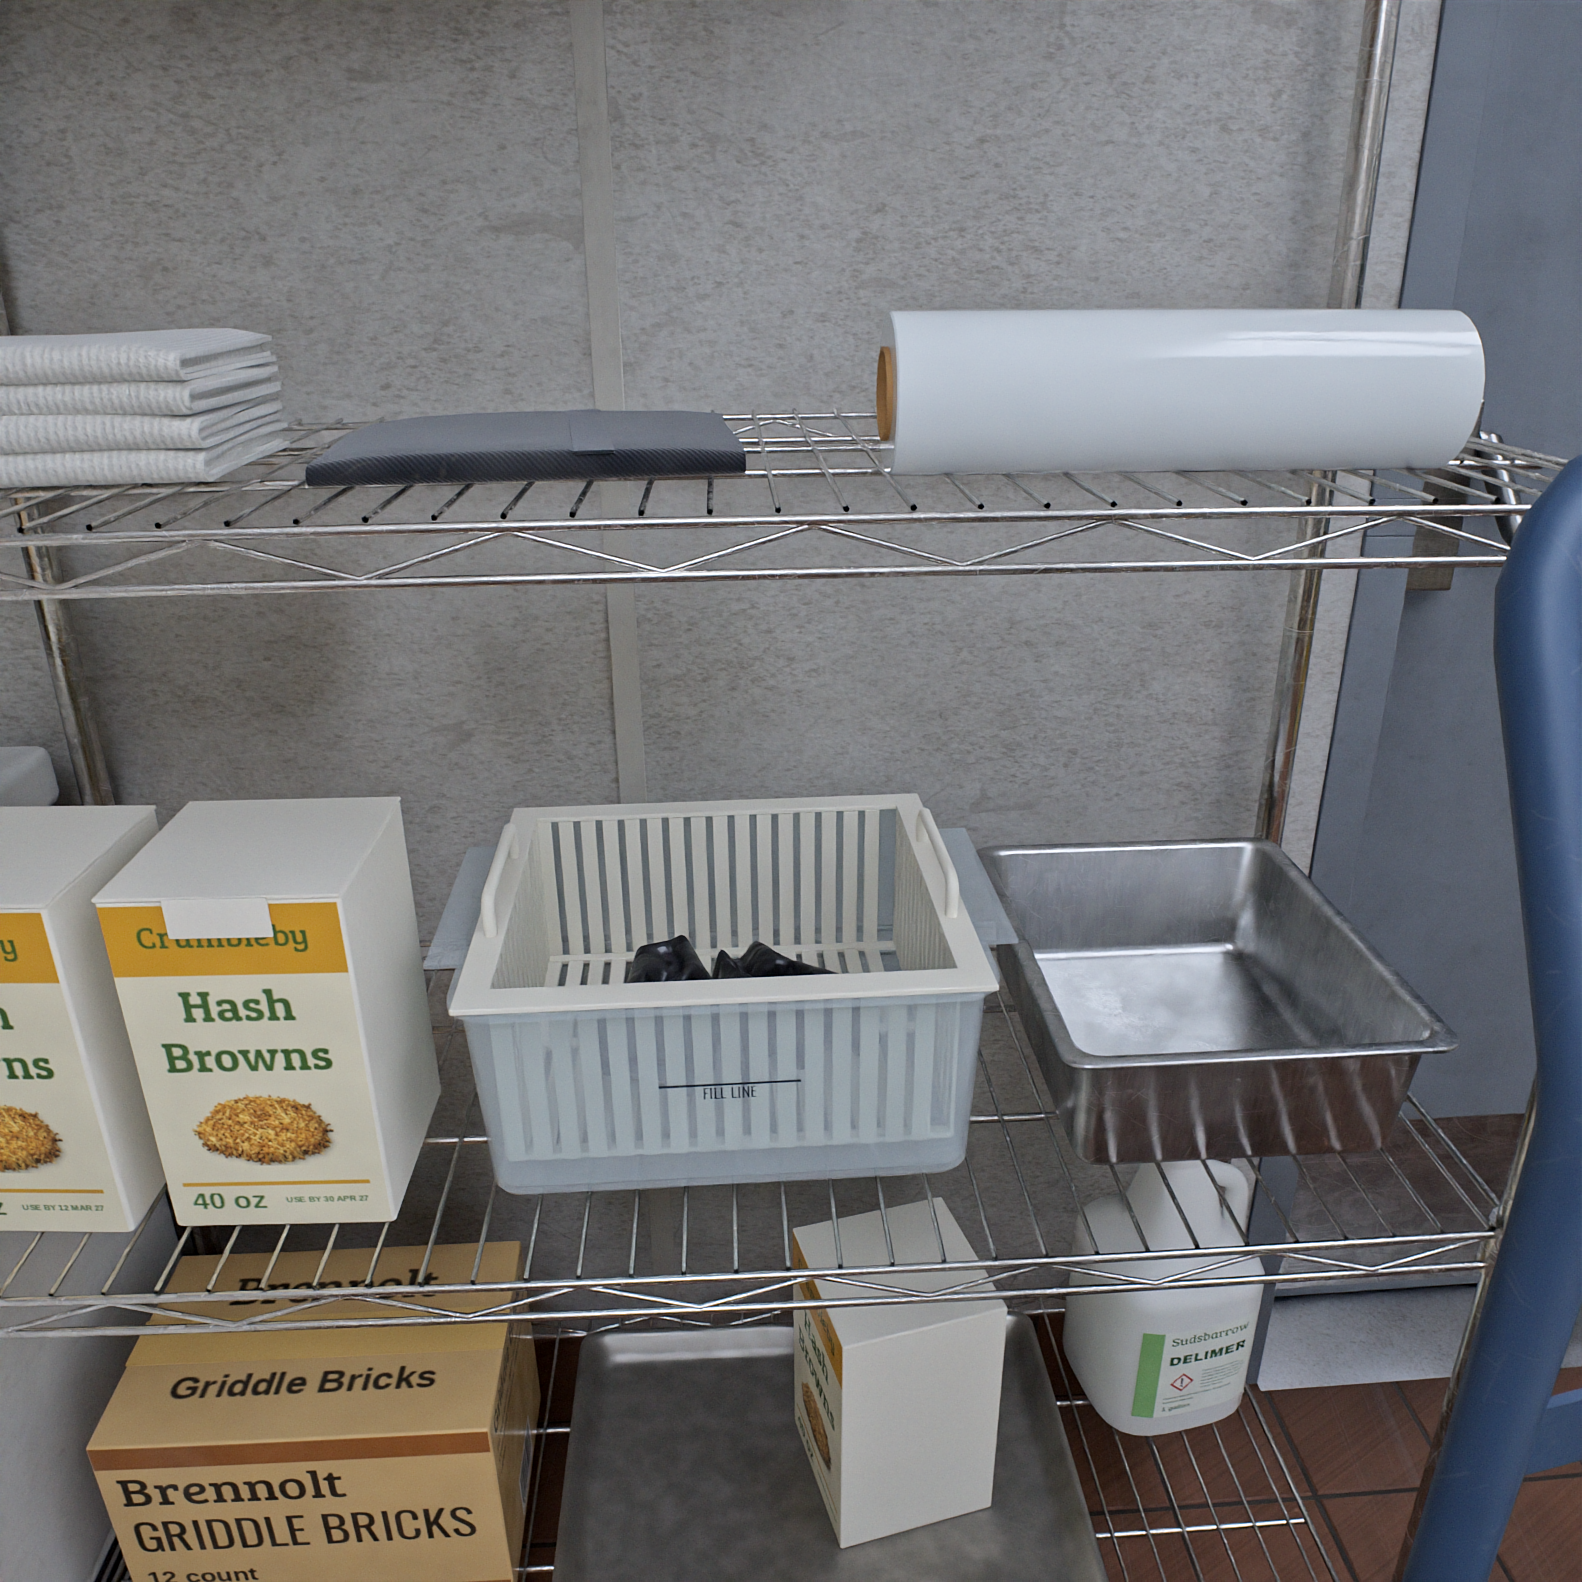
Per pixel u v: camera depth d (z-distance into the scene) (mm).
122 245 949
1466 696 1284
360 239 958
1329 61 945
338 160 936
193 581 1052
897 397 628
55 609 1008
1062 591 1096
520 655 1092
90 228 944
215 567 1048
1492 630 1257
